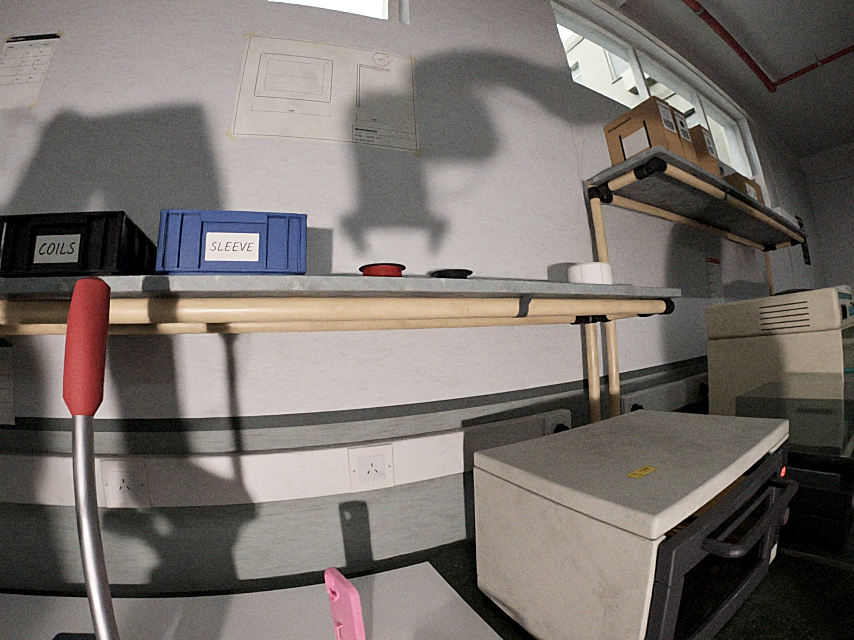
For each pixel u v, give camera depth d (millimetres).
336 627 376
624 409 958
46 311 288
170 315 351
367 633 444
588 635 314
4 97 443
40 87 481
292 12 736
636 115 901
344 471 653
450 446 743
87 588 148
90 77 533
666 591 247
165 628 384
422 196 820
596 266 677
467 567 634
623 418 674
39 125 485
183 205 614
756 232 1350
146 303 341
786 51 1483
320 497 659
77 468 172
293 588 554
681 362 1170
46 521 430
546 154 998
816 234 2646
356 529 678
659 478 355
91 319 200
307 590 552
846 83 1561
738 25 1409
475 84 928
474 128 904
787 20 1256
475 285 485
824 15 1126
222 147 653
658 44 1500
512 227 912
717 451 394
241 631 417
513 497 465
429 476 718
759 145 2031
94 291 206
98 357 201
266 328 595
